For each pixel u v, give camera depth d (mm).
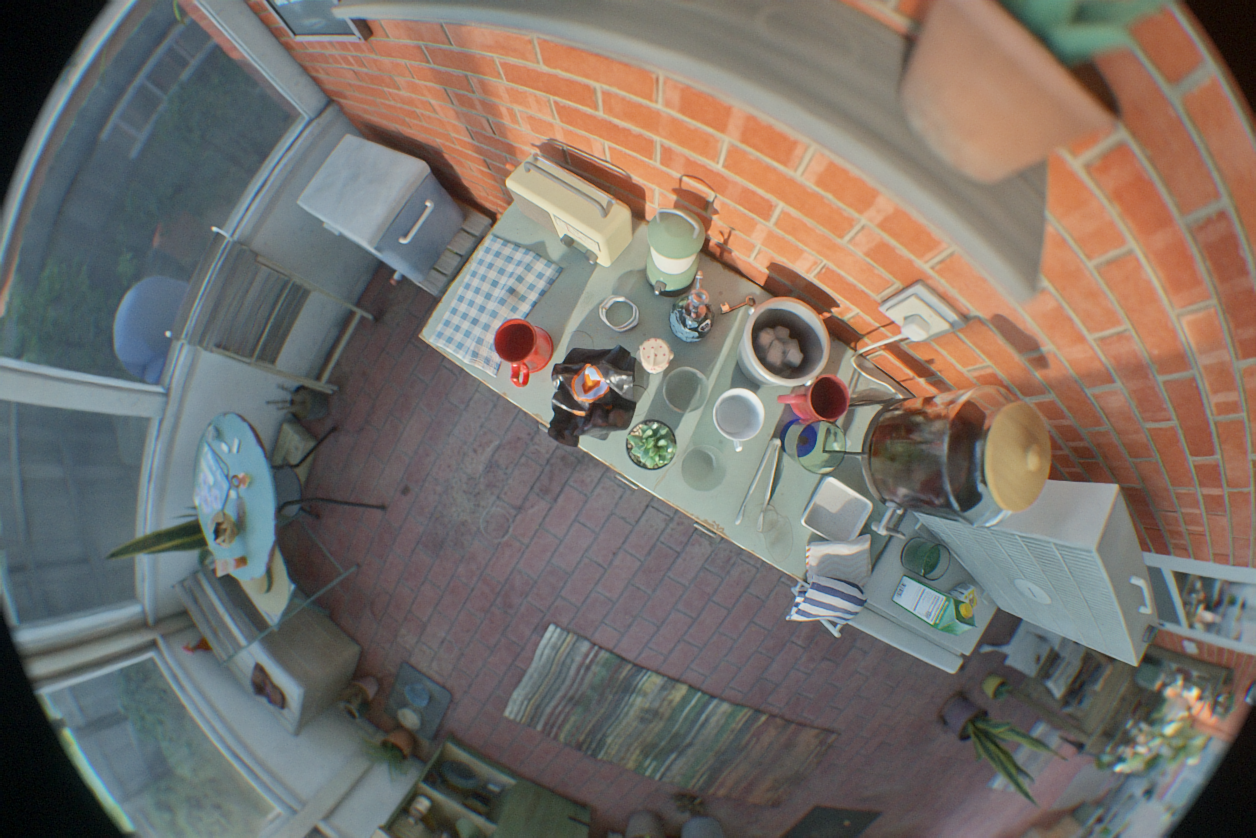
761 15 198
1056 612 487
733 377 793
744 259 753
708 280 808
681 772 1510
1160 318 188
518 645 1577
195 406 987
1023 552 468
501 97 608
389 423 1654
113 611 536
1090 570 321
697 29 196
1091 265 241
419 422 1654
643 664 1571
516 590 1598
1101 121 76
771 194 529
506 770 1506
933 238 401
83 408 410
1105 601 309
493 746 1530
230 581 1218
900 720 1520
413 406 1659
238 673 1043
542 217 744
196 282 780
